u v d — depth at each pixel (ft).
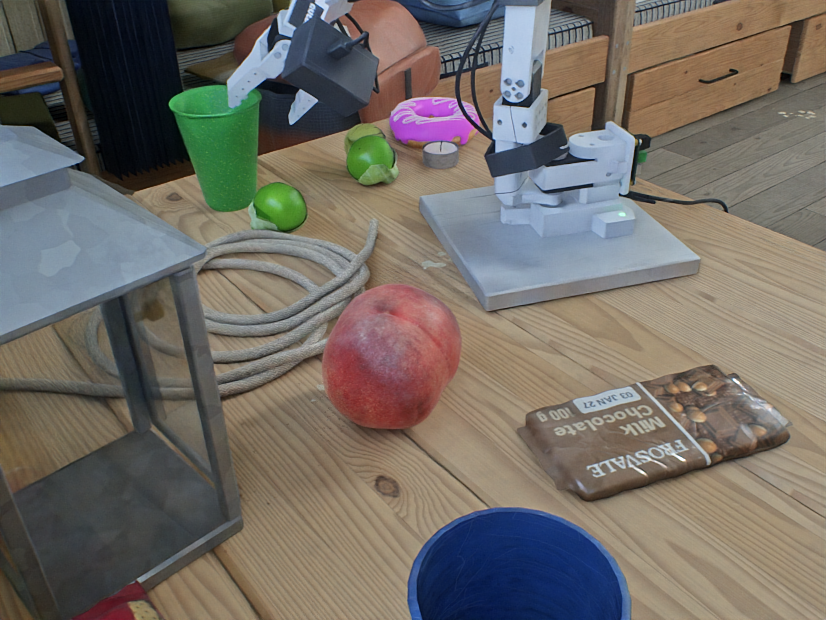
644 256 2.181
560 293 2.104
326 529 1.492
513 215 2.340
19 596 1.377
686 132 9.509
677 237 2.380
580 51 7.955
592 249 2.220
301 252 2.322
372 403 1.591
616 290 2.148
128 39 5.024
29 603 1.331
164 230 1.161
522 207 2.336
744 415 1.671
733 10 9.212
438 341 1.621
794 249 2.302
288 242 2.365
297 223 2.398
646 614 1.324
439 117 2.930
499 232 2.317
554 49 7.797
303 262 2.319
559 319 2.042
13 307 1.026
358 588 1.382
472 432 1.701
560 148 2.188
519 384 1.830
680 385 1.758
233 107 2.428
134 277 1.110
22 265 1.052
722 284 2.158
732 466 1.597
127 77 5.130
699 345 1.934
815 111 9.963
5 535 1.147
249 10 7.622
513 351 1.935
